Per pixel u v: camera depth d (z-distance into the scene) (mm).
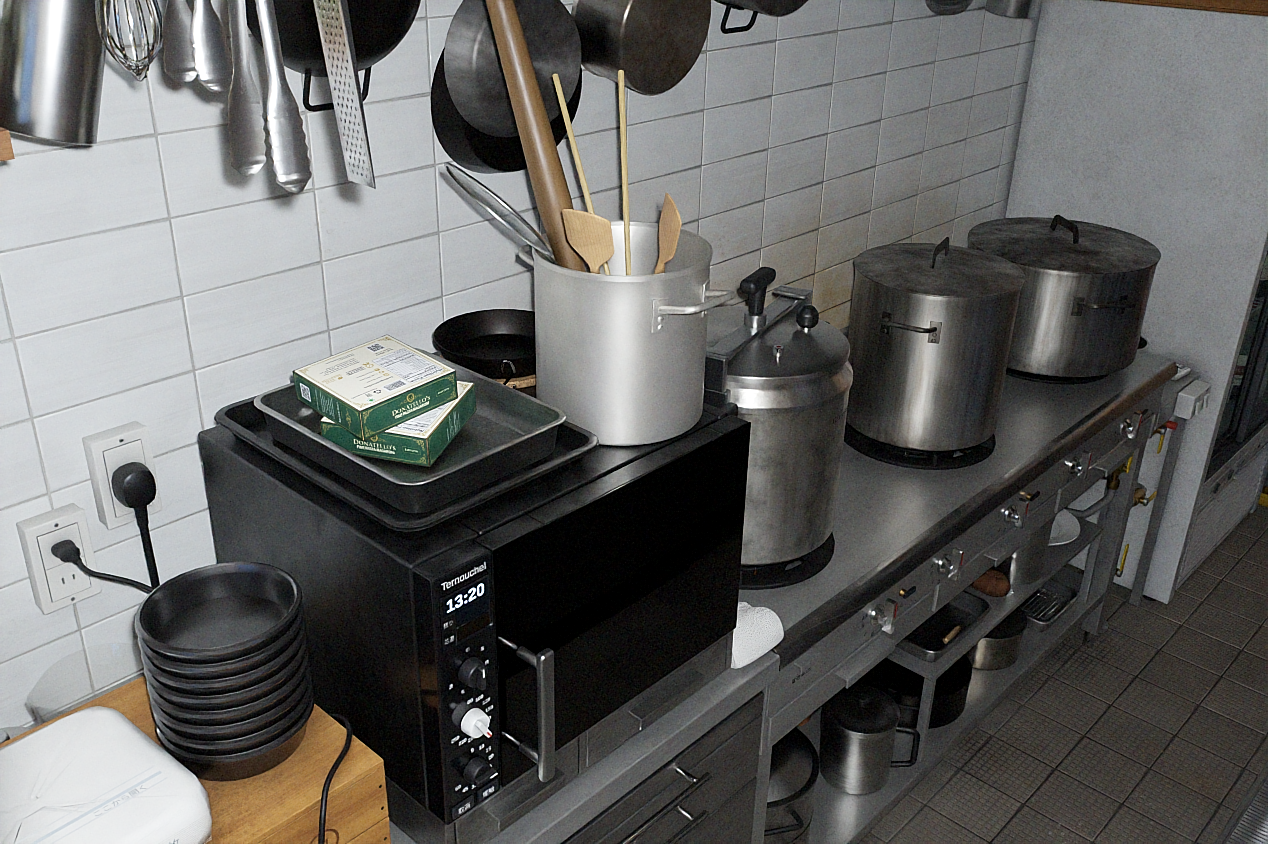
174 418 1502
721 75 2084
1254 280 2732
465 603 1148
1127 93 2795
